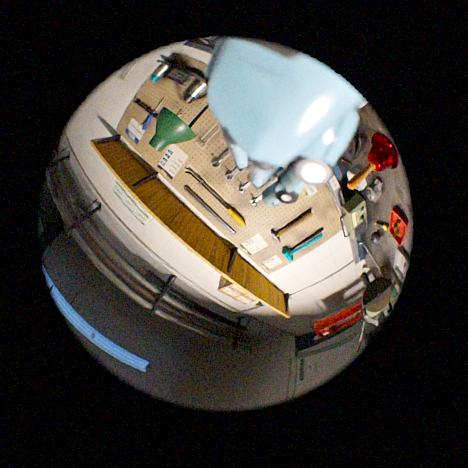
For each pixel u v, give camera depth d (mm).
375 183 284
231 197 823
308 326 1846
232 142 69
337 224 763
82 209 1102
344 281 1069
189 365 3272
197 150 706
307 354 1638
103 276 2924
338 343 1298
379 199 312
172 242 1143
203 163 742
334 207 712
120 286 1097
